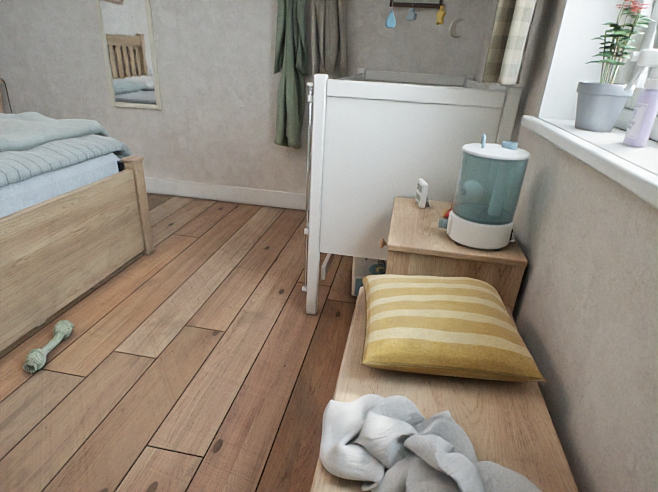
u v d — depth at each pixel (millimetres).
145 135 3057
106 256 1965
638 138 815
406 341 808
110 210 1953
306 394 1409
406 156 1500
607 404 671
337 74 2652
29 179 1597
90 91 2998
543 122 1103
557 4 1164
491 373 791
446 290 948
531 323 1059
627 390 623
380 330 836
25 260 1531
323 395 1408
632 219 665
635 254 645
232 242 2482
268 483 1112
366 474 608
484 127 1415
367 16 2492
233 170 3041
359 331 969
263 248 2429
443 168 1493
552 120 1154
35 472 1108
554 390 875
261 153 2951
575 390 784
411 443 592
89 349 1559
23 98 3116
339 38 2504
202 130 2963
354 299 1971
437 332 823
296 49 2538
